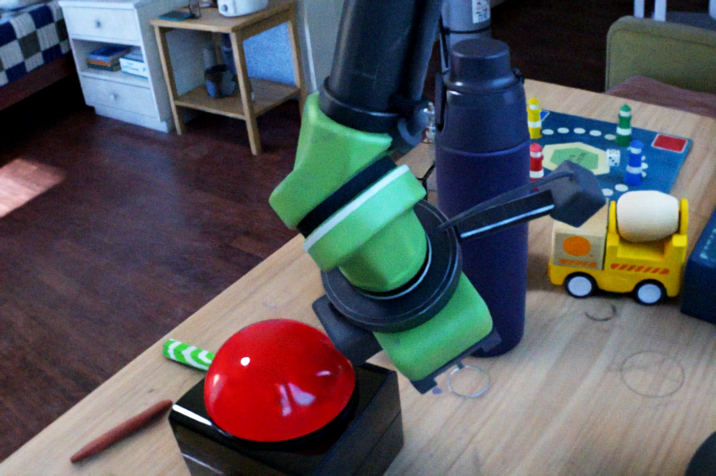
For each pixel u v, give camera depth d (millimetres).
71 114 3298
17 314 1974
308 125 271
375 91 257
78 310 1966
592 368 568
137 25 2662
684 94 1599
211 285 2011
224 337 650
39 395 1675
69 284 2081
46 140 3066
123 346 1817
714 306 580
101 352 1803
